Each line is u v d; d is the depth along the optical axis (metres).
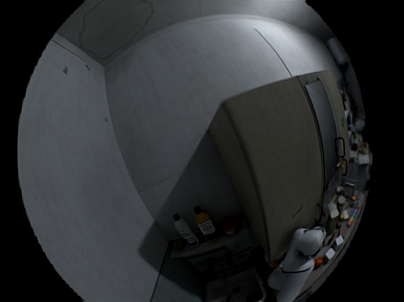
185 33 0.541
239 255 0.574
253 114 0.197
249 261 0.565
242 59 0.540
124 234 0.345
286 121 0.193
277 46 0.503
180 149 0.589
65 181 0.179
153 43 0.555
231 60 0.545
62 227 0.092
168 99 0.577
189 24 0.530
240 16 0.481
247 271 0.503
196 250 0.478
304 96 0.183
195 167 0.591
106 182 0.402
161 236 0.586
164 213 0.615
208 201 0.598
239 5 0.348
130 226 0.410
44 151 0.101
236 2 0.317
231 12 0.447
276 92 0.190
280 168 0.199
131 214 0.466
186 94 0.571
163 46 0.555
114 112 0.595
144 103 0.583
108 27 0.243
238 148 0.242
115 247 0.255
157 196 0.610
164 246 0.545
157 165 0.599
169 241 0.625
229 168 0.468
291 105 0.189
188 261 0.613
